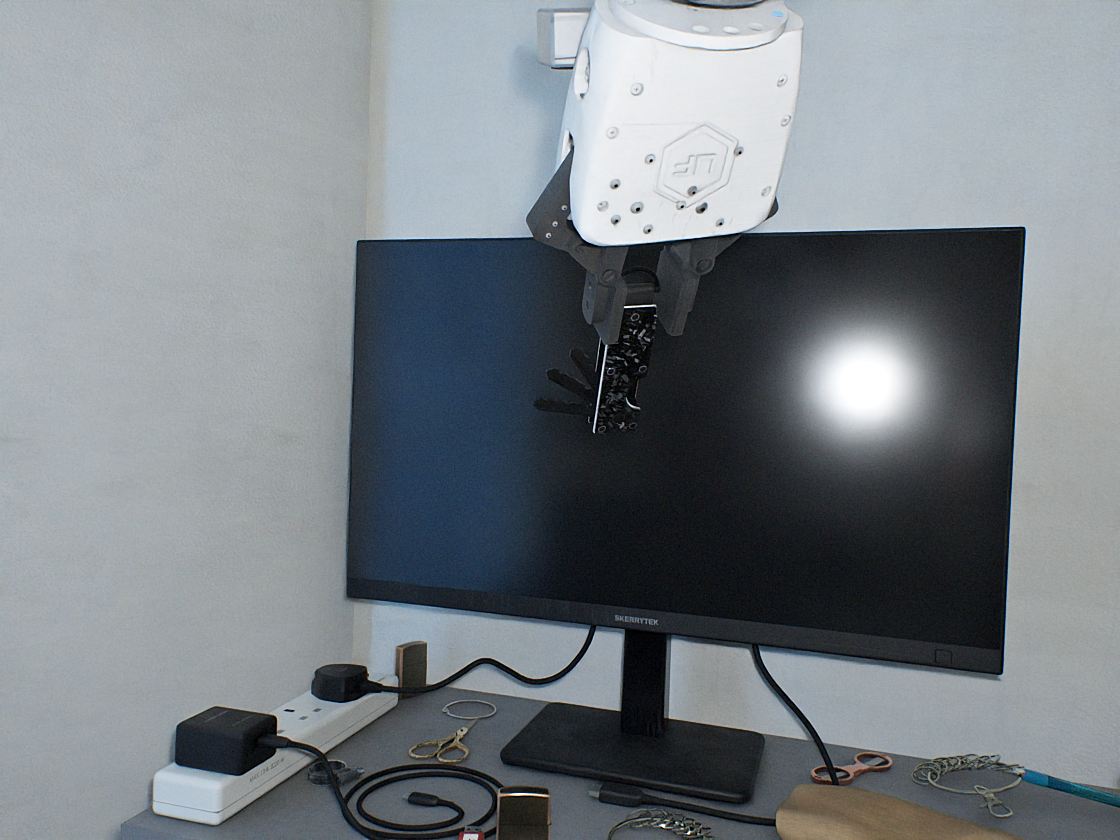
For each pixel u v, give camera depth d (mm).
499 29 1028
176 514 921
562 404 535
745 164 418
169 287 908
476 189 1039
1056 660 867
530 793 640
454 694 1012
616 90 375
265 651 981
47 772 865
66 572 866
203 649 943
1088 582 858
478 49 1036
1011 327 739
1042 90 864
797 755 877
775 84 394
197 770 715
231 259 942
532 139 1018
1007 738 880
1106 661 854
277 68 961
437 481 896
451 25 1046
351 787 771
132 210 885
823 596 787
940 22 889
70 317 858
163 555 916
